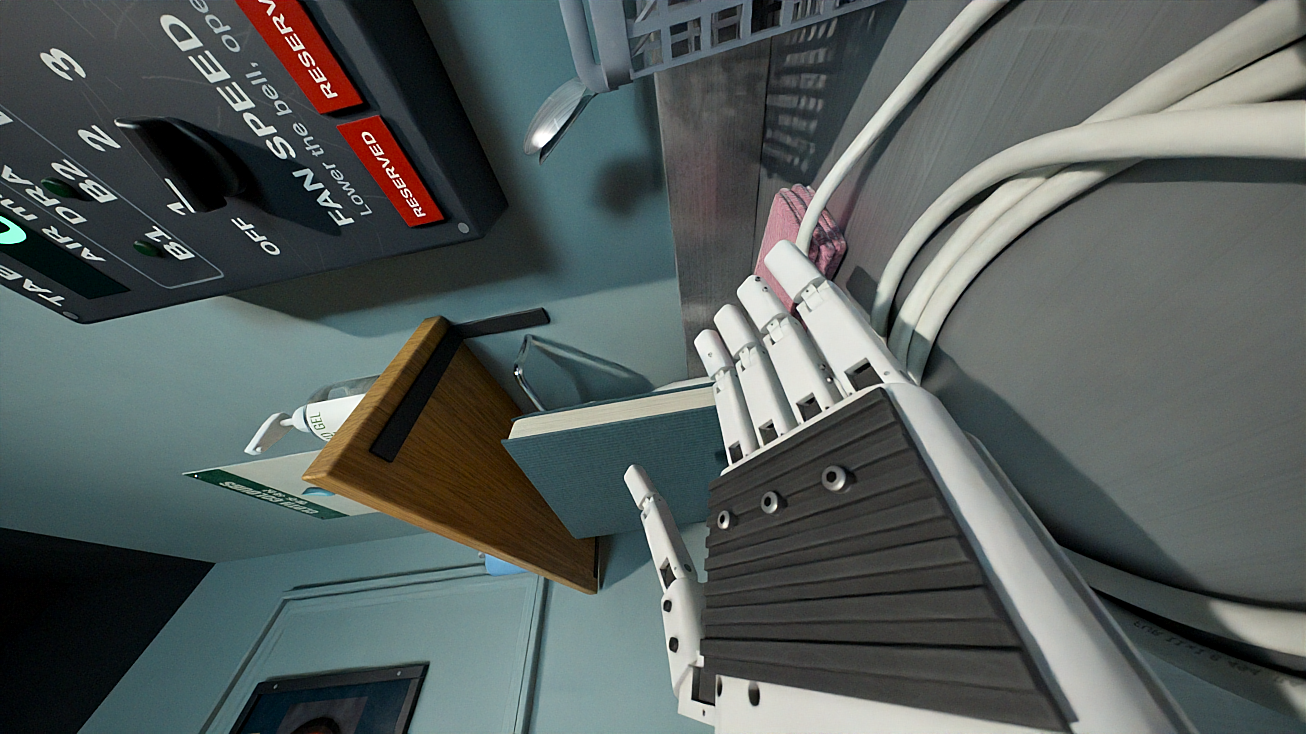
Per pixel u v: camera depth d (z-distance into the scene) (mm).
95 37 154
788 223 191
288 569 958
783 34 204
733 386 148
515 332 413
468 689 684
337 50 163
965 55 100
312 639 809
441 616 794
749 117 250
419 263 334
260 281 252
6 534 743
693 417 223
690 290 367
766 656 66
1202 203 63
